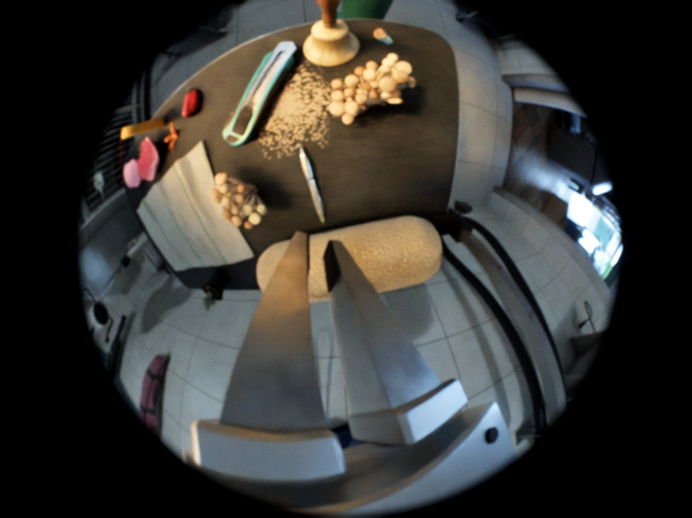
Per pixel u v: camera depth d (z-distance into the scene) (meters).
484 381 0.209
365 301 0.059
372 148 0.216
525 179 0.741
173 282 0.607
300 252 0.072
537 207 0.914
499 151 0.647
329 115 0.179
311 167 0.231
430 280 0.513
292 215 0.285
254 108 0.141
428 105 0.163
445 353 0.311
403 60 0.114
